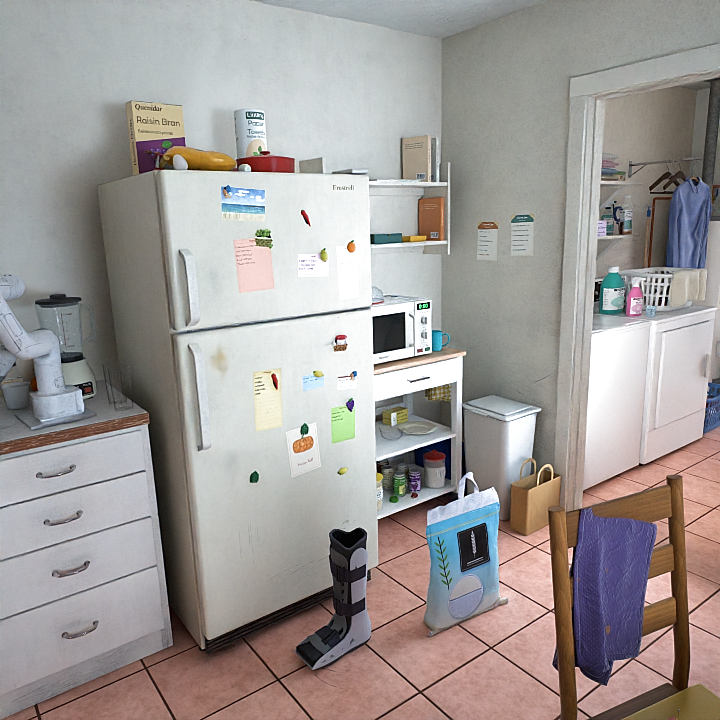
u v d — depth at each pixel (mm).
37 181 2260
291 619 2385
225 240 1904
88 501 1968
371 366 2338
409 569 2702
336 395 2261
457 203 3363
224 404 1996
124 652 2150
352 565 2095
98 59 2313
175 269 1826
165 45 2447
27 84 2192
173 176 1777
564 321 2906
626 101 4345
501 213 3129
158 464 2253
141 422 2024
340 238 2157
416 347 2920
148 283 2009
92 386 2196
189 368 1904
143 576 2123
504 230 3131
